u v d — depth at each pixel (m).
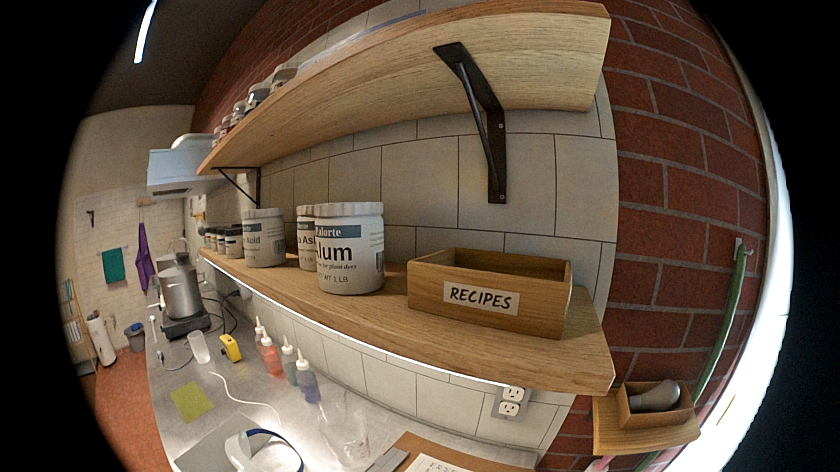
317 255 0.291
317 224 0.281
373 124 0.412
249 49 0.763
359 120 0.383
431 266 0.233
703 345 0.187
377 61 0.195
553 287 0.176
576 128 0.279
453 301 0.226
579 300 0.260
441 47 0.168
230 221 0.894
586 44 0.117
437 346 0.184
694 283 0.206
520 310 0.193
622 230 0.272
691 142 0.172
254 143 0.413
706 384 0.166
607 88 0.234
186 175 0.597
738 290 0.122
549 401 0.357
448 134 0.376
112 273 0.937
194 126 1.601
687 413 0.129
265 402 0.493
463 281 0.218
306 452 0.368
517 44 0.150
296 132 0.402
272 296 0.303
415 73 0.226
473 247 0.389
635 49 0.176
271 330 0.813
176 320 0.652
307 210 0.366
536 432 0.374
